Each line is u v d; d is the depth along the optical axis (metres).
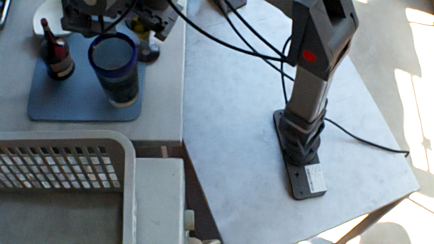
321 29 0.612
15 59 1.016
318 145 0.937
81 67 1.004
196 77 1.078
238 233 0.926
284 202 0.955
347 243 1.433
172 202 0.896
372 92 1.995
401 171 0.988
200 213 1.600
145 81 0.998
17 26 1.056
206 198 0.956
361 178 0.980
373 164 0.995
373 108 1.054
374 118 1.043
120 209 0.884
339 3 0.635
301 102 0.805
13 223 0.863
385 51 2.092
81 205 0.884
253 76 1.083
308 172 0.973
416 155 1.870
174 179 0.916
